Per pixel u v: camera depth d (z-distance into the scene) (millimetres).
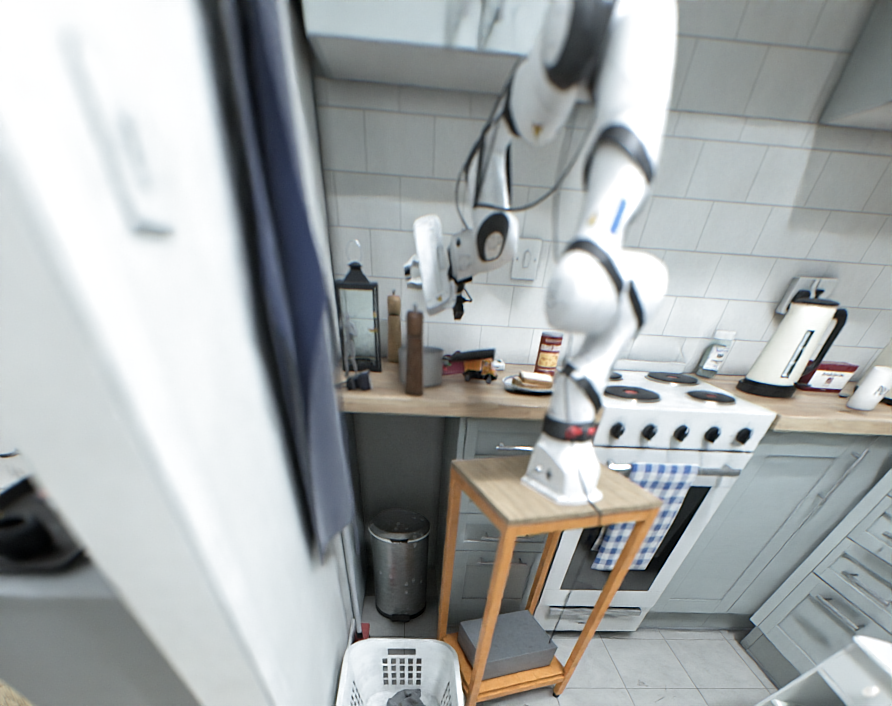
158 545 421
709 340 1385
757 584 1603
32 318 277
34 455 347
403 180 1087
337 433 859
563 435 848
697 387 1282
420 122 1014
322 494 887
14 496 731
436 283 1037
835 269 1254
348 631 1544
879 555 1238
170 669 709
